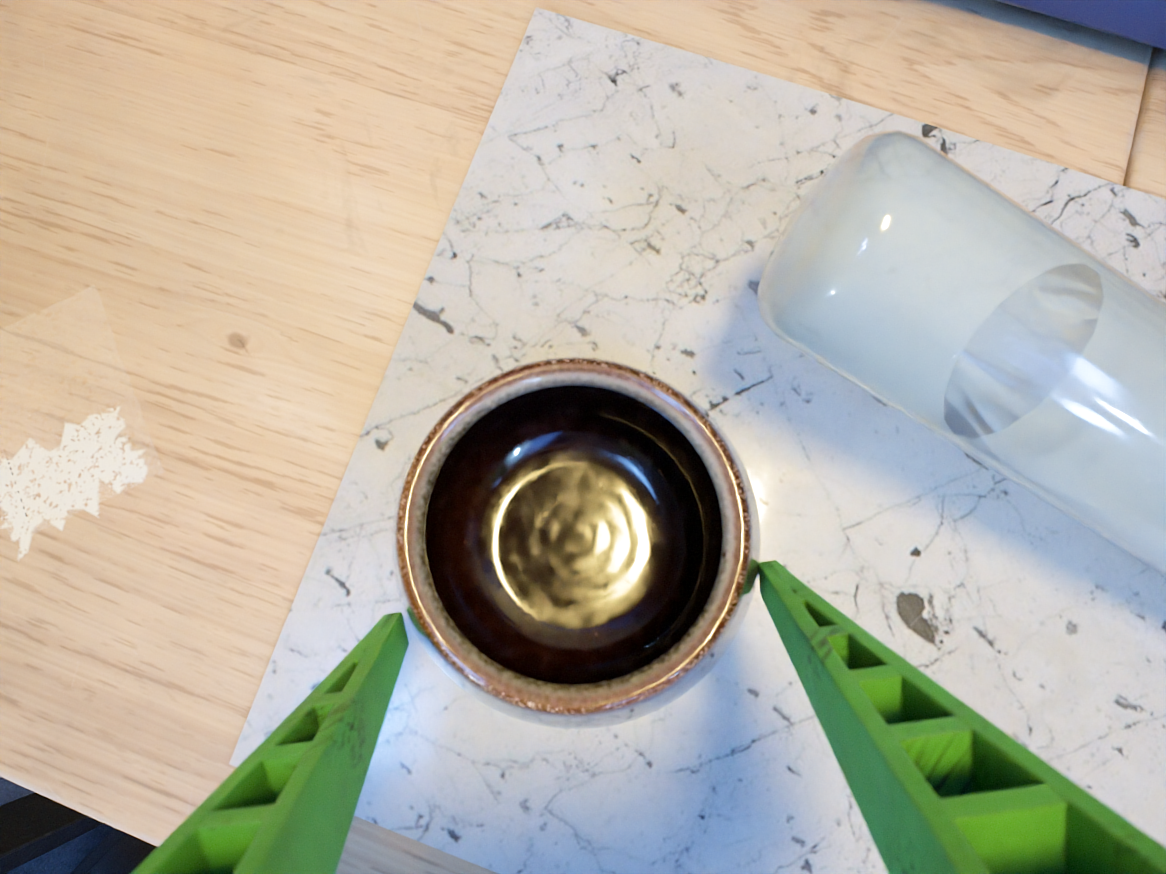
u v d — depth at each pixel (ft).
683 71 0.738
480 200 0.720
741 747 0.626
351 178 0.732
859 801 0.360
